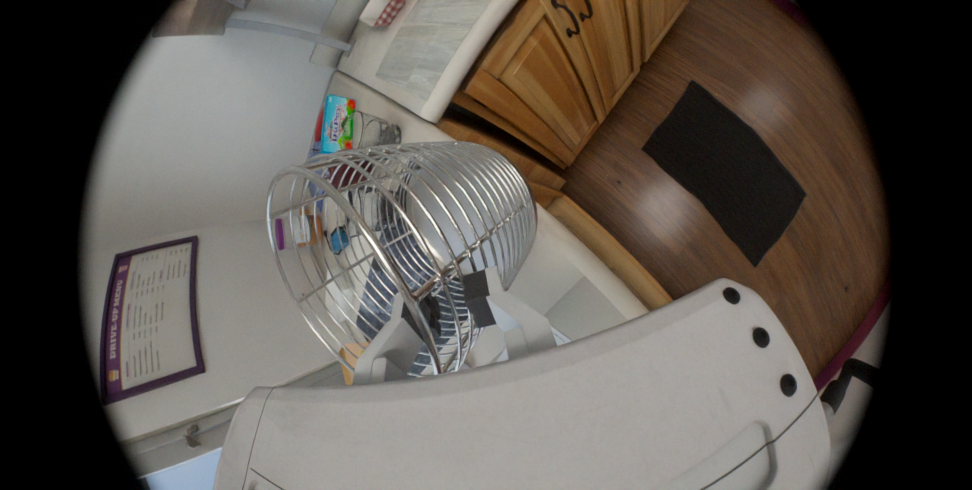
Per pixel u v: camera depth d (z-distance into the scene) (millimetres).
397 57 329
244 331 415
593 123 795
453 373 54
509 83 390
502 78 370
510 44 299
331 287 545
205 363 279
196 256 397
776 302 538
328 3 304
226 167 436
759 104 413
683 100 654
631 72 638
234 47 205
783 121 349
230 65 235
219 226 520
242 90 323
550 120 587
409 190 82
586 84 532
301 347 509
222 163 415
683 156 737
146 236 232
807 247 394
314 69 460
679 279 855
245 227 606
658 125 770
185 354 241
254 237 613
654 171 838
